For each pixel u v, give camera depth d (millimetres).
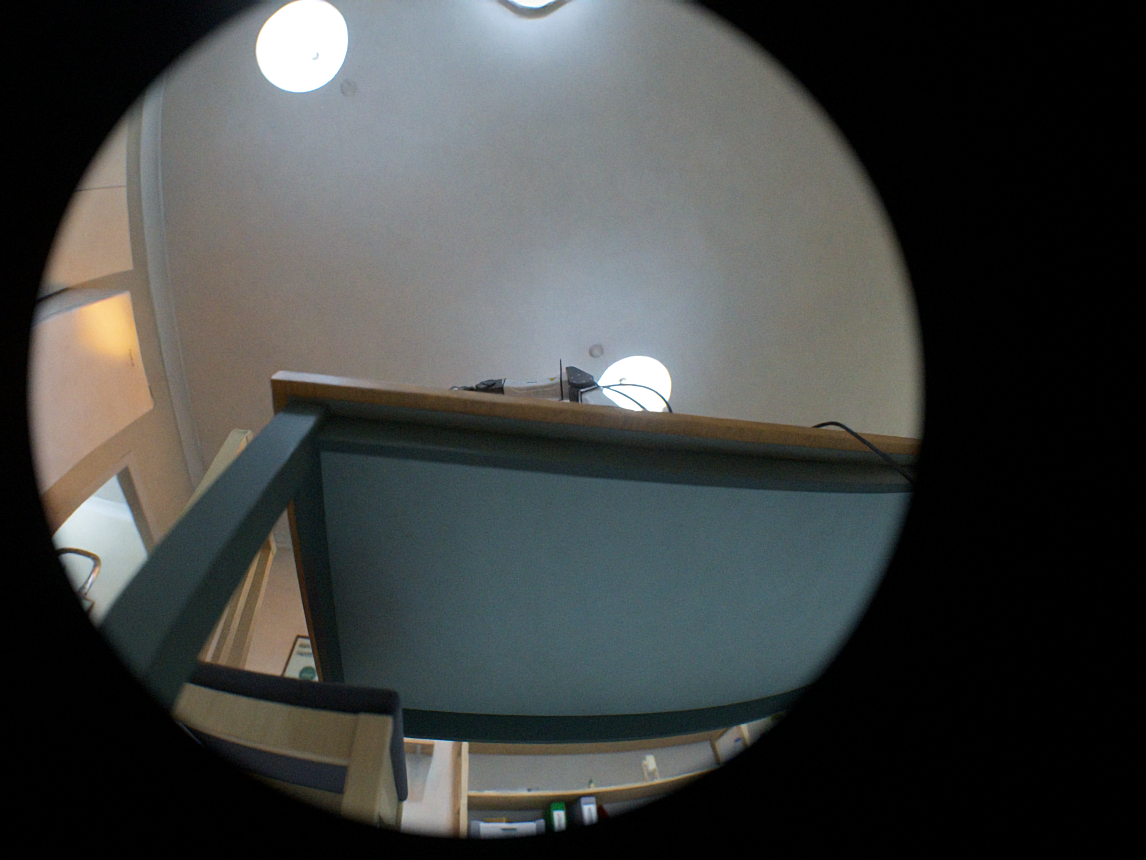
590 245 2390
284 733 389
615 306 2548
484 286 2497
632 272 2456
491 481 630
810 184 2187
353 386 563
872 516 682
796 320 2570
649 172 2207
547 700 926
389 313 2570
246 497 371
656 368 2027
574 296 2522
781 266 2417
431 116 2094
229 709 400
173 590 265
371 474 624
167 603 254
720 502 651
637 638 814
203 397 2830
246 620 892
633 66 1965
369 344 2660
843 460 619
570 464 534
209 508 349
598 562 708
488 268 2451
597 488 636
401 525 669
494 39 1923
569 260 2429
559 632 798
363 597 751
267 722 397
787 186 2203
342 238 2373
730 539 690
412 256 2420
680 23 1839
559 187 2253
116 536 3065
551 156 2182
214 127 2078
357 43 1921
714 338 2634
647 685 907
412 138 2142
